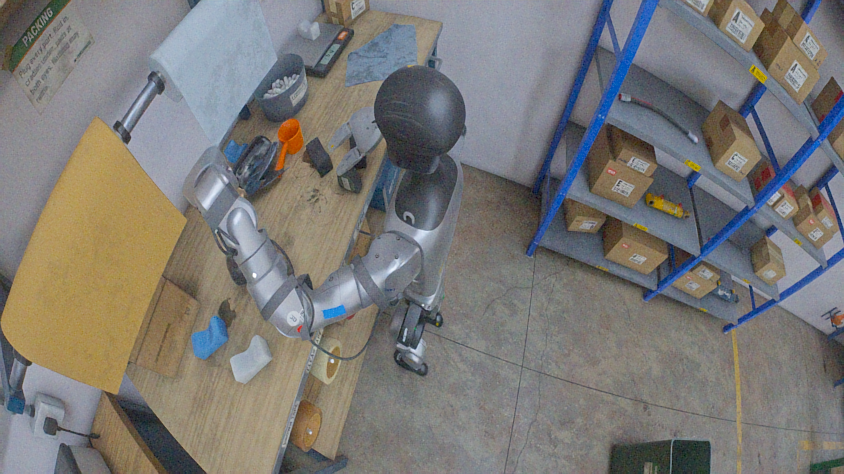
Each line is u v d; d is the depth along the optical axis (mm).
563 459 1270
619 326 1555
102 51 386
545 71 1316
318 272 728
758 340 1442
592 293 1644
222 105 470
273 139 920
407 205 508
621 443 1278
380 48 1128
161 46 324
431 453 1297
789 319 1483
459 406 1393
